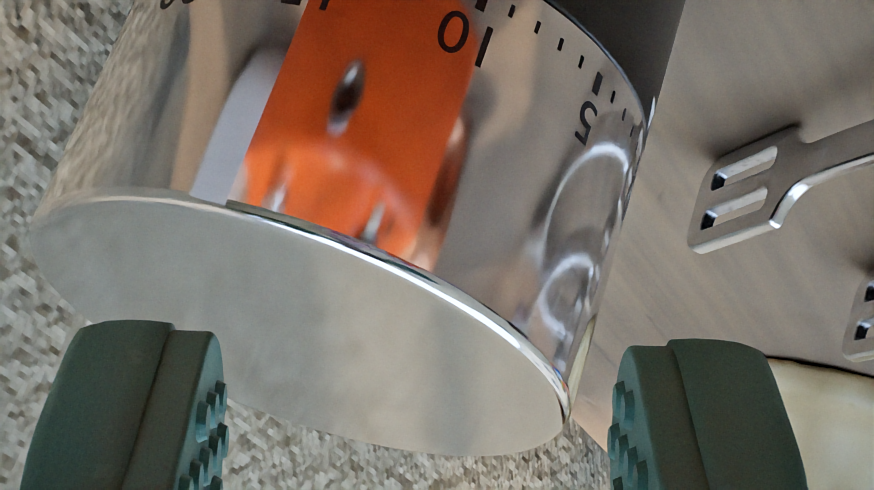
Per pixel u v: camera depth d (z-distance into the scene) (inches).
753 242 10.38
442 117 6.13
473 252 6.04
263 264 6.21
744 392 4.18
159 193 5.96
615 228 7.00
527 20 6.46
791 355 11.90
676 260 10.99
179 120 6.13
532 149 6.34
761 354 4.44
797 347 11.73
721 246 9.04
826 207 9.64
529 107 6.37
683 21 8.29
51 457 3.84
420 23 6.25
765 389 4.23
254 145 5.96
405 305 6.14
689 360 4.30
